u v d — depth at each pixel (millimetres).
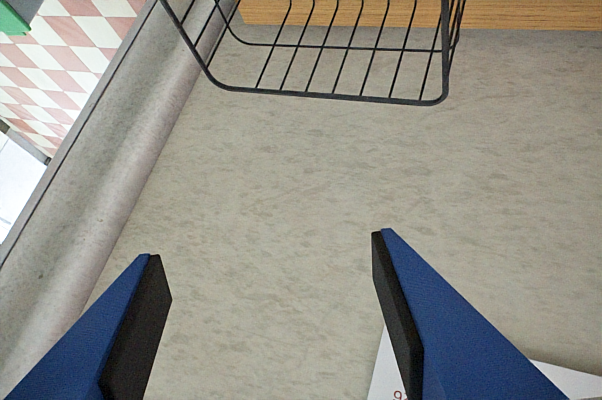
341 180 511
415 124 520
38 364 69
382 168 505
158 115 592
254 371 439
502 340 65
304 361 431
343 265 465
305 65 605
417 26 555
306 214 502
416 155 502
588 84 489
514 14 502
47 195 585
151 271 90
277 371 433
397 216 475
